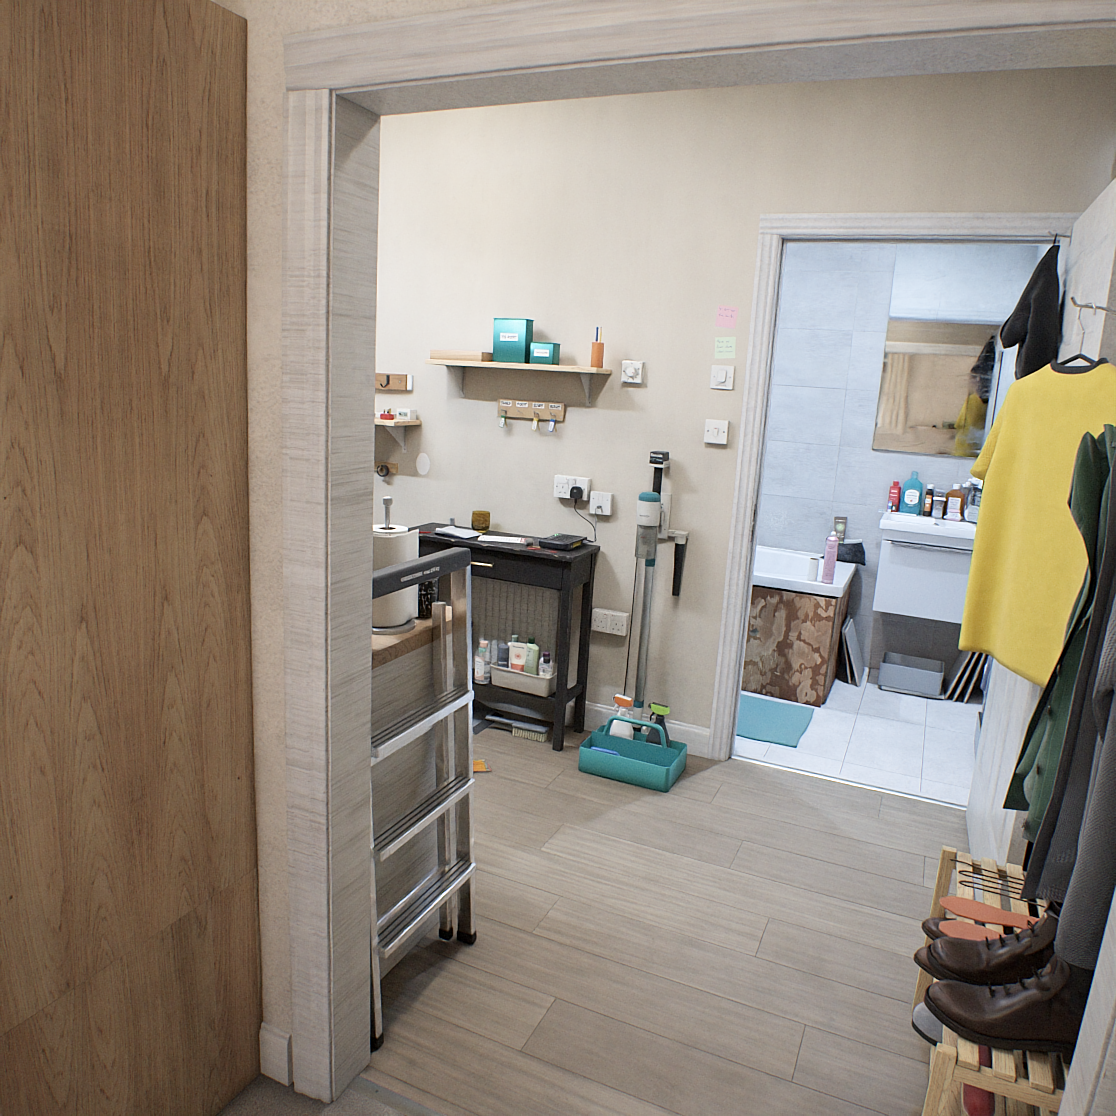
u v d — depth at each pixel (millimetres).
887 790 3177
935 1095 1320
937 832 2887
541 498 3519
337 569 1464
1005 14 910
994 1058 1299
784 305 4505
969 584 2073
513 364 3297
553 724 3631
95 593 1237
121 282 1204
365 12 1247
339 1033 1658
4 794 1143
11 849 1162
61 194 1101
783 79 1122
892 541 4137
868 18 968
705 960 2174
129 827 1348
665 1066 1817
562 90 1224
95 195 1146
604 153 3172
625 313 3242
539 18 1125
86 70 1104
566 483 3419
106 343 1196
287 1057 1688
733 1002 2025
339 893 1597
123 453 1248
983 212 2677
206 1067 1579
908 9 950
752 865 2630
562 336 3364
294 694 1509
